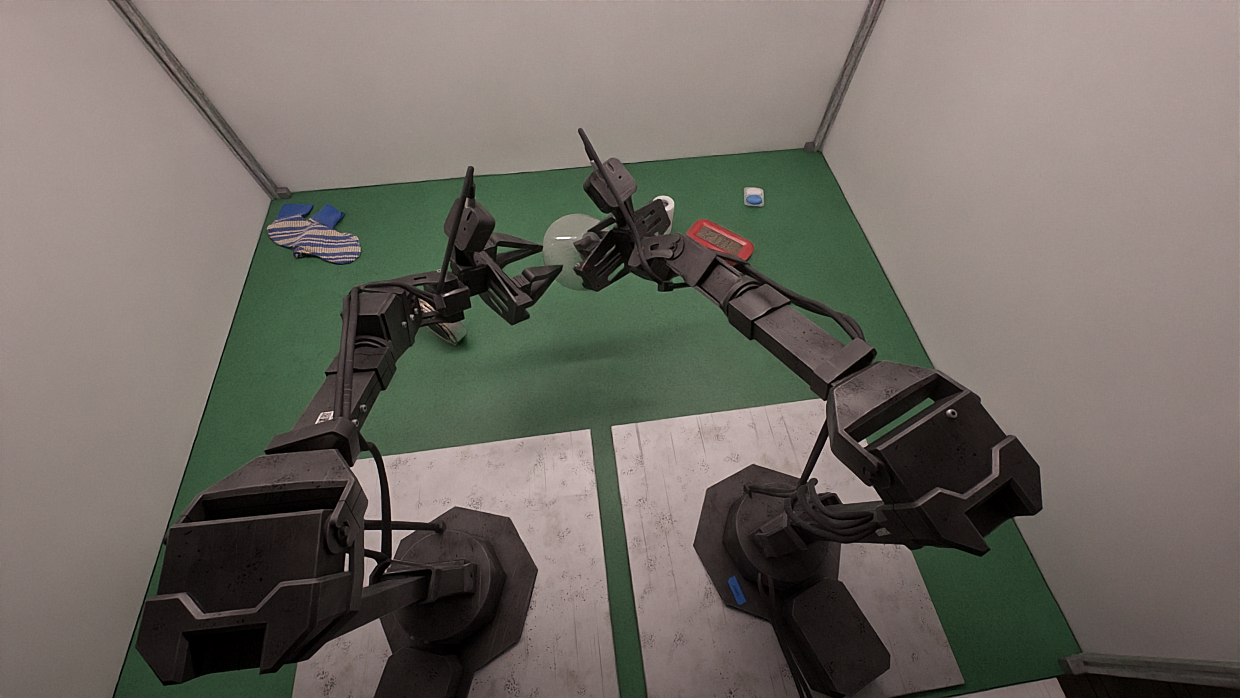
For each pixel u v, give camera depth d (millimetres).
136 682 624
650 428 798
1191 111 475
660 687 621
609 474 768
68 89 651
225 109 902
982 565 707
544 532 714
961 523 302
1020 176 663
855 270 984
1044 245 640
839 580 686
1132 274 543
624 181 553
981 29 696
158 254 760
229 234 922
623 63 935
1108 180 556
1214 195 466
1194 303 491
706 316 922
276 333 892
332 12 794
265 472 329
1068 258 611
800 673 604
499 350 879
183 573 281
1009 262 695
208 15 773
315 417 383
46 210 606
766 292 463
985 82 700
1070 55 581
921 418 334
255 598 278
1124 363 561
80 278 637
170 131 812
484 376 852
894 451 320
